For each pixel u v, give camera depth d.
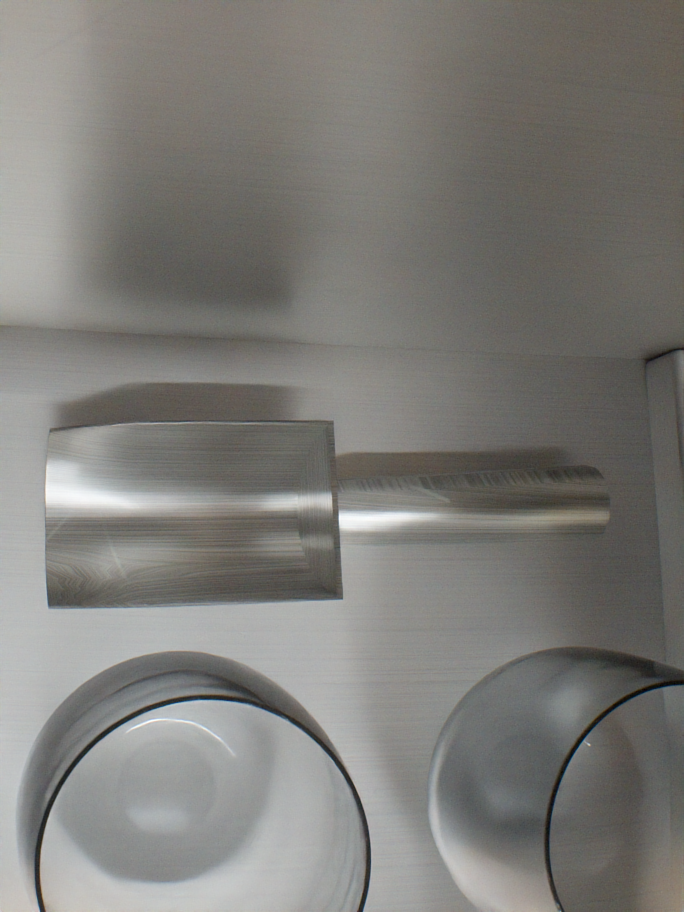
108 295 0.317
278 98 0.192
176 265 0.288
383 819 0.323
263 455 0.339
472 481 0.340
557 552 0.363
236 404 0.360
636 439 0.382
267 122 0.202
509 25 0.166
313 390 0.366
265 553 0.338
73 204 0.245
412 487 0.334
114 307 0.330
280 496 0.348
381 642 0.342
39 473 0.341
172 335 0.363
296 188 0.234
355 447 0.362
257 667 0.333
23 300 0.324
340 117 0.199
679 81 0.182
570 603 0.357
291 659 0.335
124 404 0.353
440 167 0.221
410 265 0.285
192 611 0.335
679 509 0.359
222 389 0.361
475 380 0.378
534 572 0.359
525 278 0.295
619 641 0.356
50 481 0.328
